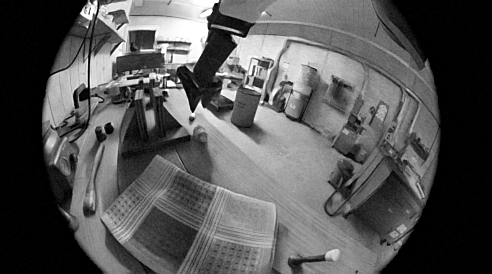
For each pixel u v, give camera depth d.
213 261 0.079
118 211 0.079
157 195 0.133
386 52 0.990
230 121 2.350
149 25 1.994
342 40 1.887
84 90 0.170
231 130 2.076
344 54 1.932
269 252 0.091
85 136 0.141
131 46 2.656
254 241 0.109
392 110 1.335
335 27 1.808
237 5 0.102
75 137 0.113
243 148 1.730
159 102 0.192
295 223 0.149
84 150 0.115
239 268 0.074
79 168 0.079
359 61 1.697
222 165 0.236
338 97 2.531
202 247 0.093
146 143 0.202
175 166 0.184
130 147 0.177
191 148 0.255
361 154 2.008
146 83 0.483
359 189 0.907
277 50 3.478
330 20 1.631
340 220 0.837
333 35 2.013
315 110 3.135
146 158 0.191
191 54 3.648
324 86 2.756
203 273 0.061
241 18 0.136
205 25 3.234
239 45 4.595
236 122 2.220
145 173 0.149
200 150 0.257
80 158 0.094
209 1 2.237
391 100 1.310
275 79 3.870
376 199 0.549
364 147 2.145
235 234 0.115
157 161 0.173
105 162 0.135
